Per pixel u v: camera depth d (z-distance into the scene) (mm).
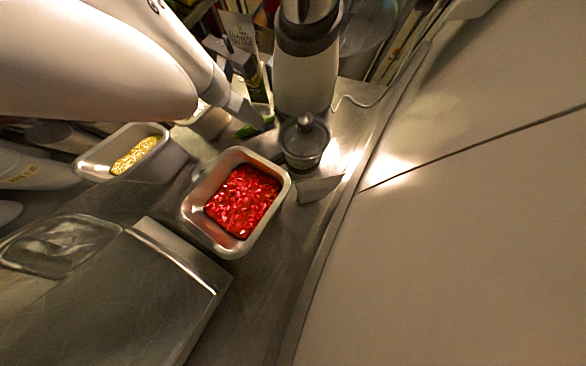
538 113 90
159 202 384
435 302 77
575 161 70
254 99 477
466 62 181
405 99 298
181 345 212
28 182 1107
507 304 63
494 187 81
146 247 259
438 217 93
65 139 1050
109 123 1129
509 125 95
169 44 196
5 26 112
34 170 1064
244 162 283
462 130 119
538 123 88
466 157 102
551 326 57
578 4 120
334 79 355
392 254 109
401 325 87
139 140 364
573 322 55
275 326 277
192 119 347
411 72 350
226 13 316
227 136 449
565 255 60
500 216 74
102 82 132
